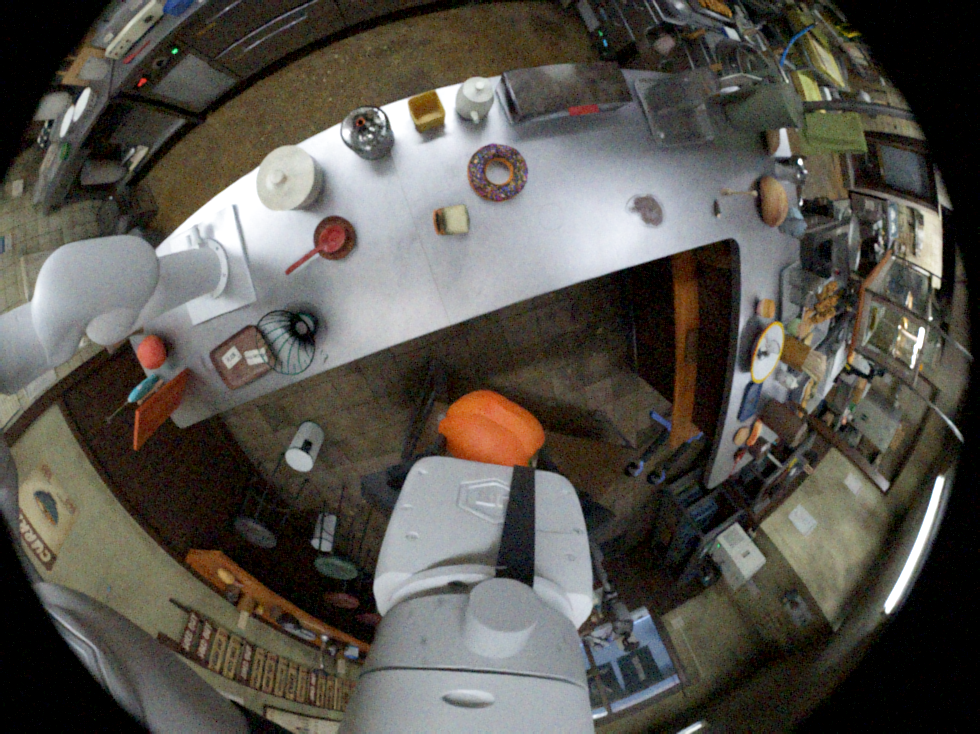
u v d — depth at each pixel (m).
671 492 2.224
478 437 0.225
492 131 0.451
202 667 0.470
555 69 0.354
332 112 1.087
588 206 0.521
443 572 0.086
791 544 1.123
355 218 0.482
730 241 0.609
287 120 1.056
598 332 1.713
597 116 0.450
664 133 0.461
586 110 0.389
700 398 1.143
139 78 0.289
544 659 0.052
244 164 1.098
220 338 0.521
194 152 0.982
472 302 0.569
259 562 1.393
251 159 1.096
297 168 0.369
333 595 1.628
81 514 0.352
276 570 1.496
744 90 0.345
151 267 0.222
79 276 0.110
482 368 1.706
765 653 0.836
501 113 0.438
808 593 0.690
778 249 0.604
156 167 0.930
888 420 1.291
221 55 0.543
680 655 1.490
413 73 1.063
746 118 0.390
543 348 1.707
